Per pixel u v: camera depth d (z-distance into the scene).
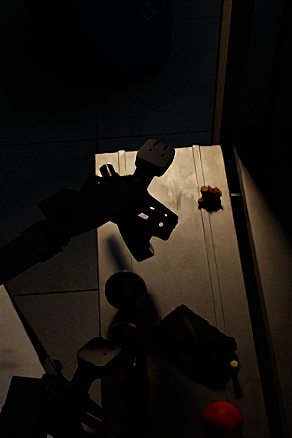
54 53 2.407
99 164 1.287
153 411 1.017
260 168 1.198
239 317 1.097
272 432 1.167
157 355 1.067
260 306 1.182
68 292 2.056
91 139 2.394
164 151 0.932
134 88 2.522
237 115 1.220
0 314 1.263
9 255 0.844
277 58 1.090
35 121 2.451
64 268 2.102
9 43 2.692
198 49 2.625
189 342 1.050
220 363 1.024
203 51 2.617
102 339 0.853
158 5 2.250
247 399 1.021
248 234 1.160
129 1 2.134
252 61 1.092
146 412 1.017
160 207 0.942
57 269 2.101
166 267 1.155
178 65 2.580
